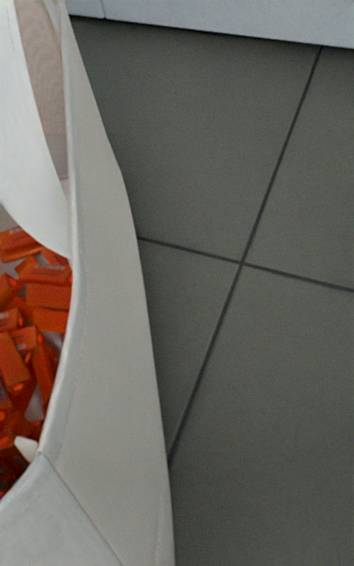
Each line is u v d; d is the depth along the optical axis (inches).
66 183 33.32
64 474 14.24
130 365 19.80
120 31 40.08
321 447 24.48
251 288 28.72
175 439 25.23
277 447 24.65
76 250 16.12
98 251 18.67
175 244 30.50
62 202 16.53
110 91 37.04
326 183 31.64
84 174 19.08
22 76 15.32
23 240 29.72
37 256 30.87
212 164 33.10
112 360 17.68
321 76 35.95
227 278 29.14
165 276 29.55
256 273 29.14
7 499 12.83
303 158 32.70
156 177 32.99
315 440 24.65
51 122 31.87
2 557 13.54
